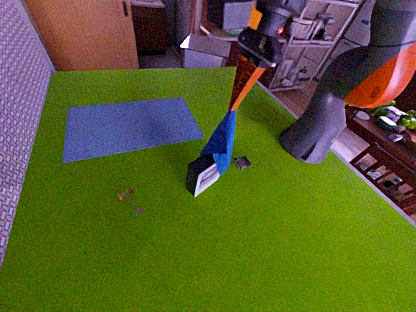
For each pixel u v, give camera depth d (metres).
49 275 0.423
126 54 2.039
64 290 0.410
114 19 1.769
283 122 0.996
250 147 0.821
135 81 1.056
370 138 1.422
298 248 0.549
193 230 0.540
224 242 0.530
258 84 1.269
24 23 0.803
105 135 0.738
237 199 0.632
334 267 0.528
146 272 0.454
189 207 0.586
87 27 1.737
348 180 0.772
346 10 2.769
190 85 1.119
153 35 3.116
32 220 0.495
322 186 0.728
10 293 0.394
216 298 0.440
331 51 3.319
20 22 0.770
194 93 1.063
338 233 0.602
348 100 0.614
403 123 1.431
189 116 0.904
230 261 0.499
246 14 0.255
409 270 0.554
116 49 1.966
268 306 0.445
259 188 0.677
